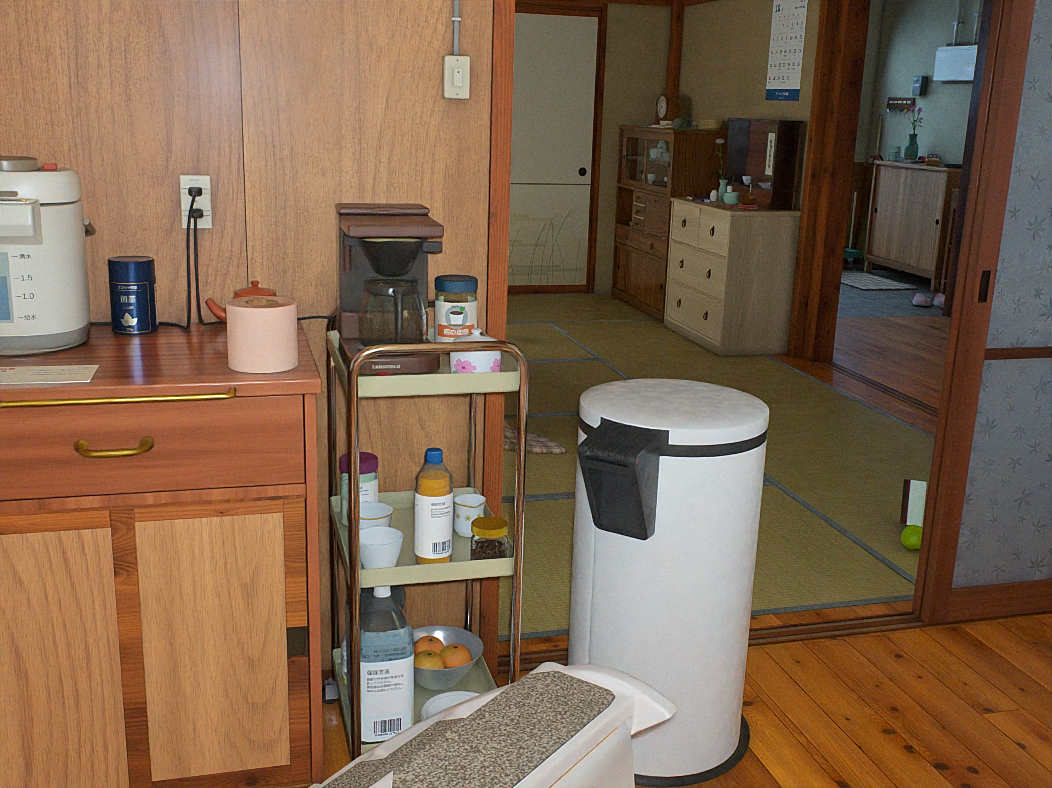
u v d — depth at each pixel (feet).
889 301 23.782
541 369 16.773
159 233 6.452
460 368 5.926
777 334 18.251
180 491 5.408
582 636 6.707
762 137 18.971
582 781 4.351
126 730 5.668
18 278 5.525
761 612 8.951
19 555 5.311
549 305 22.014
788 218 17.757
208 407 5.332
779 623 8.774
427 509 6.115
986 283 8.142
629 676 4.602
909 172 25.913
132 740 5.690
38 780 5.629
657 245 20.705
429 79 6.632
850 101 16.856
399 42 6.531
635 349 18.344
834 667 8.111
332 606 7.219
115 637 5.542
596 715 4.366
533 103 22.245
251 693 5.873
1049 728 7.403
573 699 4.476
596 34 22.222
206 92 6.321
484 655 7.729
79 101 6.159
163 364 5.577
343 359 6.320
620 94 22.586
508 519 10.753
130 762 5.719
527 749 4.121
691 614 6.355
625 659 6.484
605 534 6.395
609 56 22.322
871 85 29.188
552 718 4.333
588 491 6.177
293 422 5.462
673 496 6.158
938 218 24.926
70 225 5.662
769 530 10.694
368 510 6.640
